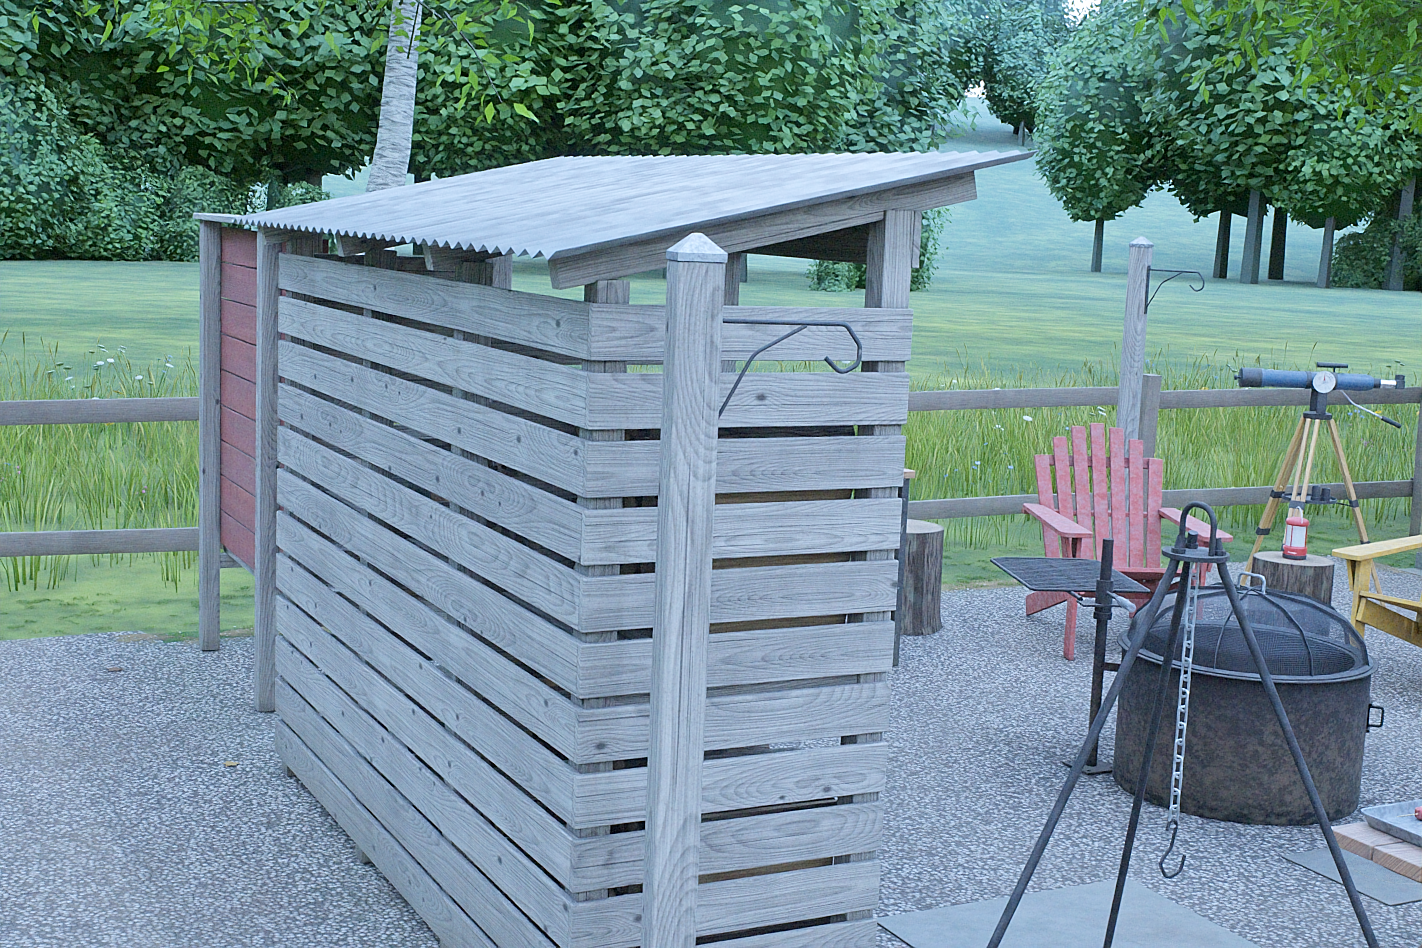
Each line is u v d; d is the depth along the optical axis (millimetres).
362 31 45570
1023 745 6567
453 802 4355
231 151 45581
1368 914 5074
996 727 6785
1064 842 5556
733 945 3910
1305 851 5570
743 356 3706
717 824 3846
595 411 3576
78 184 42860
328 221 4931
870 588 3931
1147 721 5965
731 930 3902
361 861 5125
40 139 41146
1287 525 8039
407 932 4662
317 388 5322
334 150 46439
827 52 44492
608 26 44305
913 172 3789
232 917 4709
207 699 6702
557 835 3777
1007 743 6584
